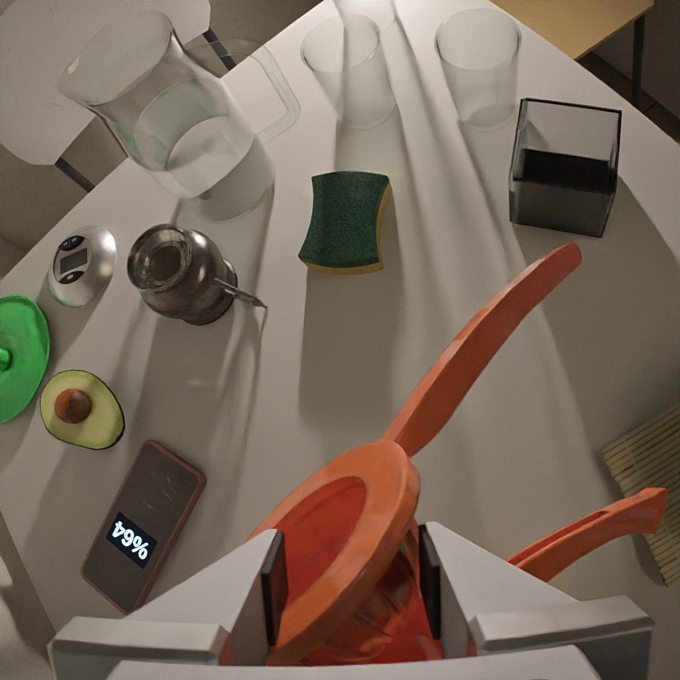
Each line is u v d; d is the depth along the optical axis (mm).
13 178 994
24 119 799
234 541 480
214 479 499
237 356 523
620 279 444
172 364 540
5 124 784
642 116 472
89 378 528
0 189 992
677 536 375
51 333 595
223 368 524
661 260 438
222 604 111
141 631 90
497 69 525
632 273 443
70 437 511
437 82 539
